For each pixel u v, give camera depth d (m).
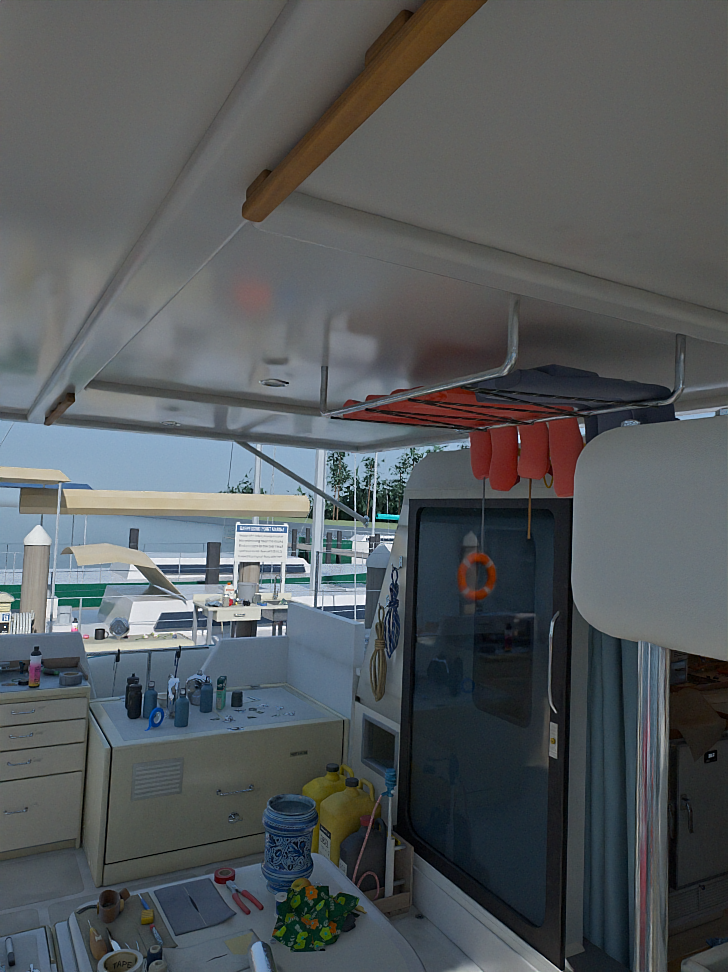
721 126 0.700
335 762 4.028
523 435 1.876
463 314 1.361
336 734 4.035
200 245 0.984
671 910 3.133
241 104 0.651
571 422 1.730
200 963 1.742
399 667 3.689
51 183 0.883
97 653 4.332
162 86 0.671
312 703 4.364
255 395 2.405
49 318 1.523
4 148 0.803
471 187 0.844
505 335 1.501
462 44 0.594
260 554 7.558
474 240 1.001
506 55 0.606
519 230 0.962
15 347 1.824
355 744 4.047
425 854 3.320
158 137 0.762
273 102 0.636
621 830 2.738
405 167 0.803
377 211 0.920
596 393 1.422
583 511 0.601
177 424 3.056
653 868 0.555
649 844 0.556
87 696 3.820
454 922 3.075
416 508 3.561
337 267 1.132
